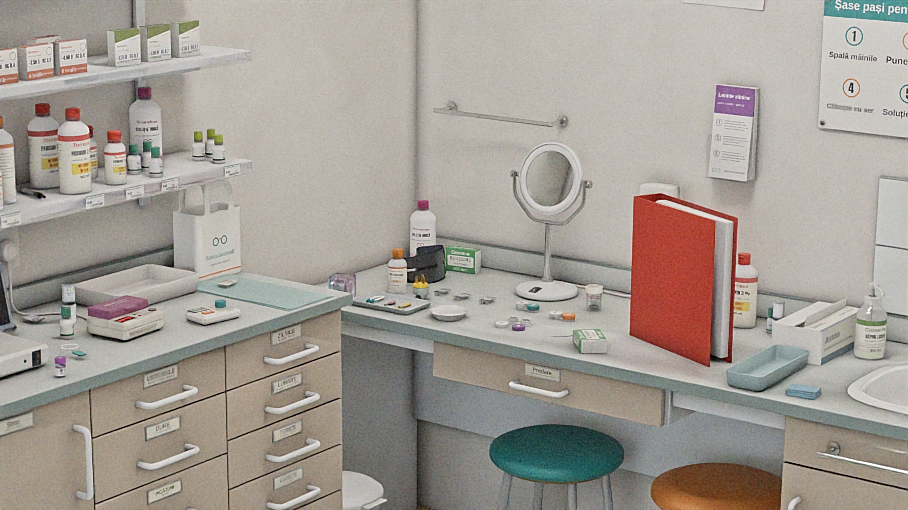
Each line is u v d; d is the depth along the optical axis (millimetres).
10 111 3795
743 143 4303
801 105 4243
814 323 4067
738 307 4291
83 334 3709
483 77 4749
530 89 4671
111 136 3815
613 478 4742
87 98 3960
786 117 4271
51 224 3929
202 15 4202
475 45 4745
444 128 4851
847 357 4083
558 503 4860
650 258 4139
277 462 3948
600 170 4594
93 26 3943
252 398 3854
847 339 4118
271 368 3888
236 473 3847
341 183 4688
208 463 3773
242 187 4394
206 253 4106
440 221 4916
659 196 4200
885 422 3657
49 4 3837
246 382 3831
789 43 4232
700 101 4394
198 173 3973
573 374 4102
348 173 4704
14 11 3765
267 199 4471
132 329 3665
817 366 4016
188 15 4167
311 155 4579
